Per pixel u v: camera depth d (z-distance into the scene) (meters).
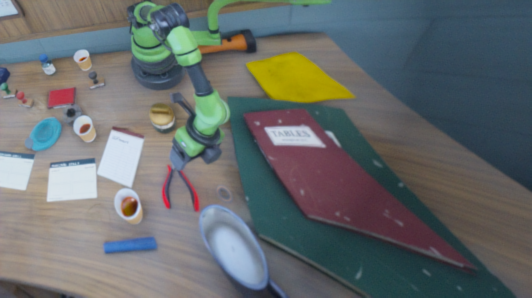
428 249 0.627
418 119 0.774
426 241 0.632
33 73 1.264
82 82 1.133
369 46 0.992
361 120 0.780
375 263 0.634
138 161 0.849
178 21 0.609
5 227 0.854
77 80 1.149
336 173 0.682
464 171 0.722
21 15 1.119
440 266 0.635
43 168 0.939
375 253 0.639
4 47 1.330
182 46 0.597
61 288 0.728
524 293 0.649
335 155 0.700
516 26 0.903
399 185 0.686
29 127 1.071
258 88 0.886
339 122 0.756
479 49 0.953
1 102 1.209
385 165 0.703
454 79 1.028
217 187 0.741
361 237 0.649
